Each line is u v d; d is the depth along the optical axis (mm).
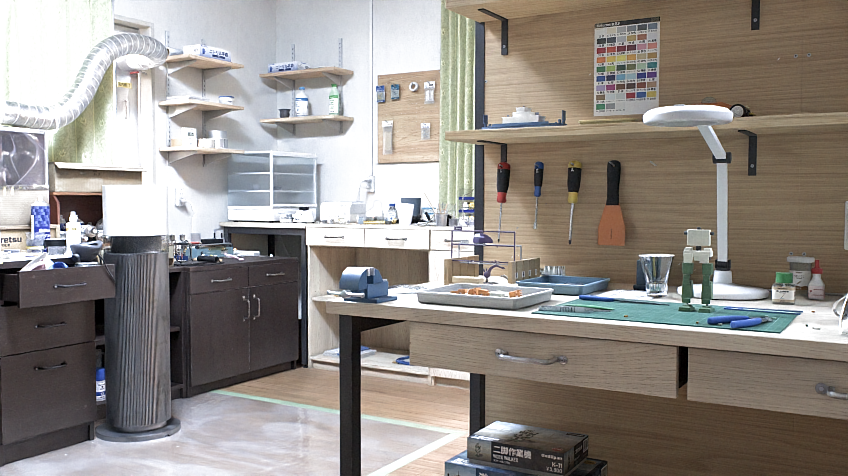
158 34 4237
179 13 4355
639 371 1227
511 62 1952
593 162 1856
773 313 1330
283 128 4888
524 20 1931
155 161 4231
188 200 4342
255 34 4862
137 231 3022
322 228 4235
